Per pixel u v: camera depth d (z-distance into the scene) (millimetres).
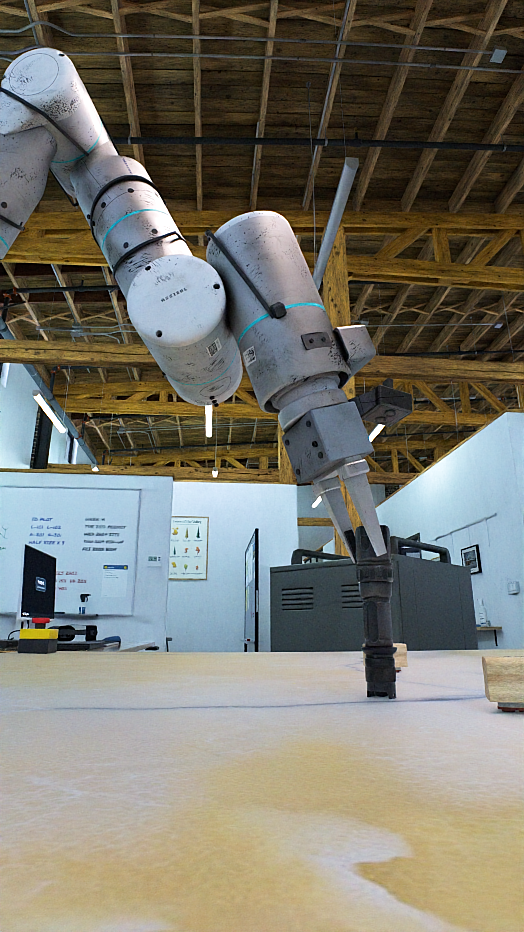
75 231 5829
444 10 4235
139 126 5056
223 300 510
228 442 13517
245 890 119
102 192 652
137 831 154
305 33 4351
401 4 4171
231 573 7755
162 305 506
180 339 502
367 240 6968
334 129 5293
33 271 6737
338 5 4098
